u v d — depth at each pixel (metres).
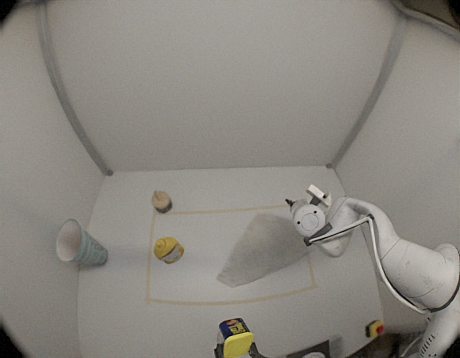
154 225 0.648
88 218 0.600
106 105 0.493
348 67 0.451
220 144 0.746
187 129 0.658
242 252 0.609
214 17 0.330
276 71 0.488
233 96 0.561
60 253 0.313
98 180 0.717
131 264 0.525
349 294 0.474
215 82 0.510
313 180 0.868
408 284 0.103
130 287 0.464
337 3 0.255
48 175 0.359
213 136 0.705
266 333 0.403
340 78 0.495
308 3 0.279
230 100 0.573
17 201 0.194
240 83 0.521
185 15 0.312
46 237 0.307
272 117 0.649
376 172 0.596
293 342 0.369
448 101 0.162
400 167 0.451
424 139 0.315
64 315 0.232
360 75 0.470
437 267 0.070
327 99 0.579
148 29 0.321
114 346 0.274
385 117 0.503
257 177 0.854
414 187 0.377
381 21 0.249
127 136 0.635
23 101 0.183
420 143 0.337
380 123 0.540
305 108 0.617
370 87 0.508
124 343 0.300
